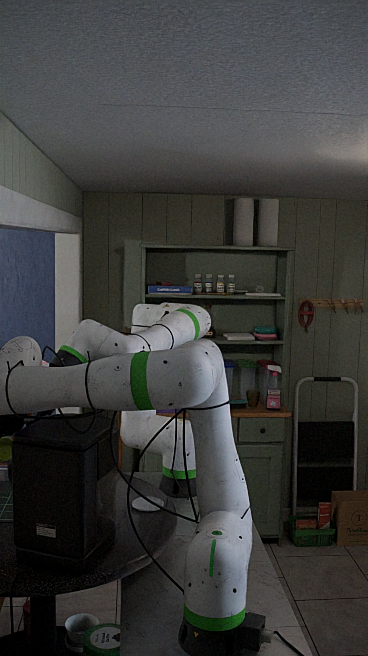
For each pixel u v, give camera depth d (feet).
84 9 2.577
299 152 6.531
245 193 12.164
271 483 12.181
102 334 5.912
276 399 12.104
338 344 13.292
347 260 13.066
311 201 12.841
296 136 5.561
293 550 12.385
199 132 5.489
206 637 4.261
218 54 3.175
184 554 5.739
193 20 2.686
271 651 4.364
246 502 4.876
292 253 12.953
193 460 7.034
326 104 4.248
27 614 6.506
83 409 13.047
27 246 12.507
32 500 4.764
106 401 4.247
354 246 13.038
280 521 12.368
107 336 5.899
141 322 7.277
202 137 5.750
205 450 4.798
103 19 2.694
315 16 2.594
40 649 5.883
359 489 13.776
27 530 4.812
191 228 12.721
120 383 4.177
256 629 4.266
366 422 13.578
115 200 12.525
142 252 11.877
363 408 13.530
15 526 4.842
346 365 13.369
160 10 2.575
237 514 4.786
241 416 11.916
